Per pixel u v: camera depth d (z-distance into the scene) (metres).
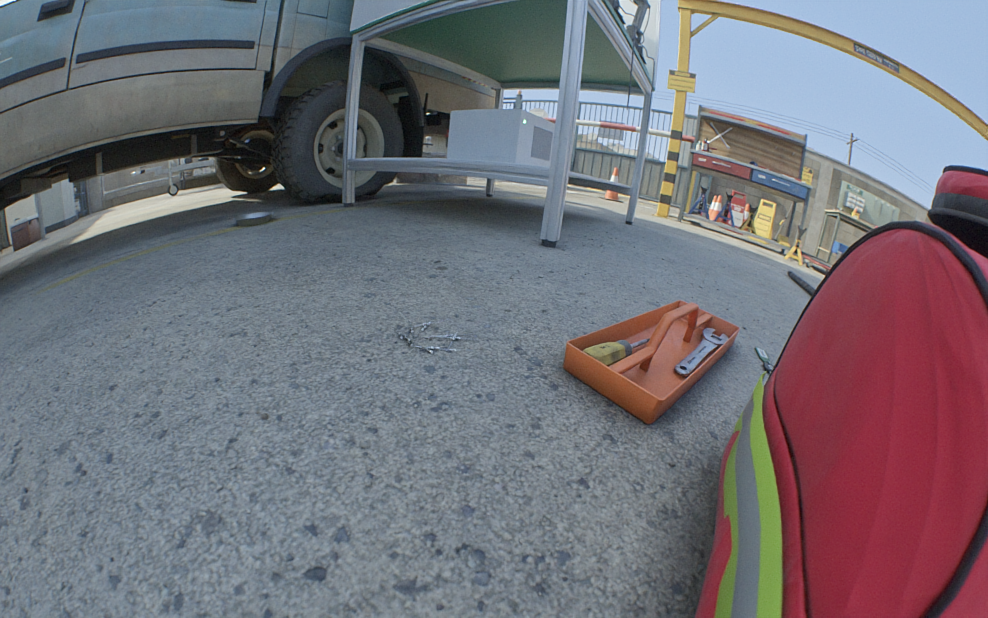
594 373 0.345
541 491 0.230
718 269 1.086
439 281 0.611
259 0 0.744
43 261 0.656
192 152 1.182
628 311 0.573
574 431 0.292
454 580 0.162
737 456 0.173
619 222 1.898
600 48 1.107
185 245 0.781
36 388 0.163
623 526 0.202
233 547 0.146
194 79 0.742
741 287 0.892
